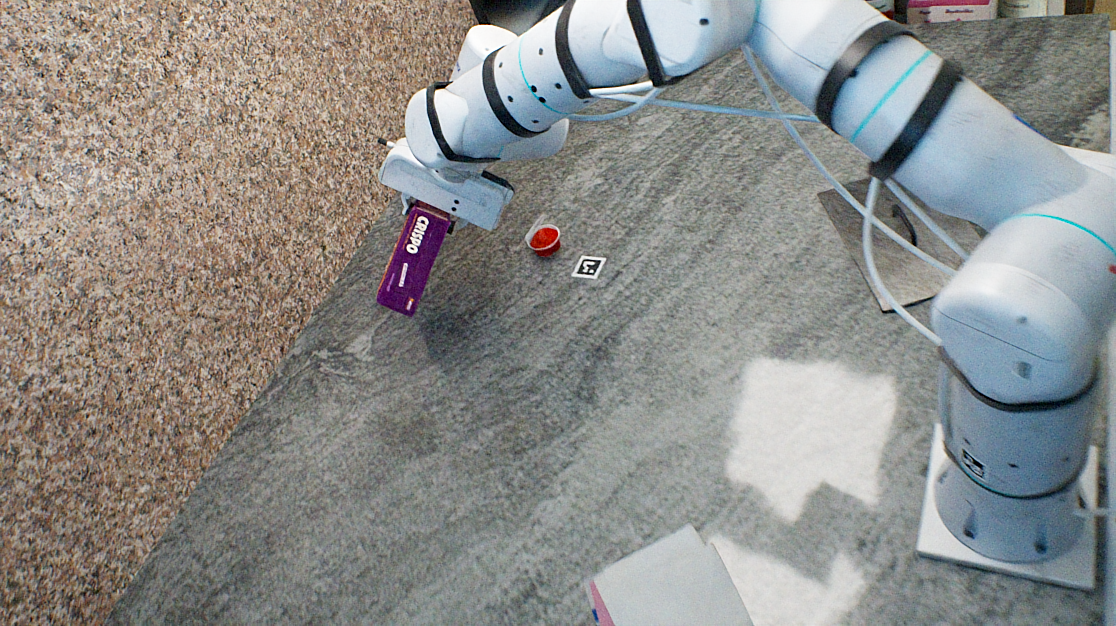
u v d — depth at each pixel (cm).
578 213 155.7
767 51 78.3
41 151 113.3
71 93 116.2
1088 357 66.9
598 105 177.1
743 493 108.0
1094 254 65.0
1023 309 63.3
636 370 126.9
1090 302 63.9
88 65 118.0
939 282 118.9
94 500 124.6
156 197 129.4
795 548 101.0
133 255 126.8
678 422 118.3
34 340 114.7
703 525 106.8
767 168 147.3
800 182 142.3
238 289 144.9
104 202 122.0
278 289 152.9
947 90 70.6
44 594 118.9
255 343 149.3
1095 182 68.3
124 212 124.9
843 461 106.4
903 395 109.8
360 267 166.2
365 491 128.2
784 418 113.3
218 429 143.7
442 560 115.7
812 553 99.9
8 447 112.8
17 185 110.9
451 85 101.2
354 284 163.2
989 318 65.6
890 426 107.5
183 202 133.7
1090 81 136.2
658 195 151.8
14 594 115.1
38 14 111.3
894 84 71.8
